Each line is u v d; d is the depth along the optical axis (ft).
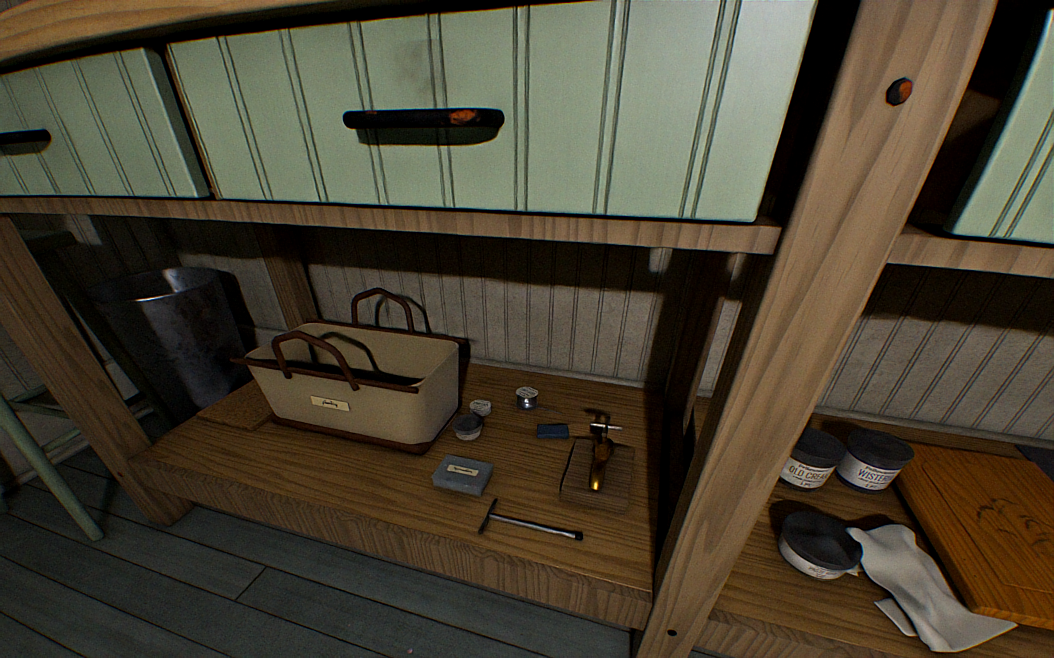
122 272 4.097
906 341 2.928
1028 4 0.709
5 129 1.464
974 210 0.828
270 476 2.667
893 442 2.453
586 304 3.484
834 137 0.839
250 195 1.317
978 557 1.979
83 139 1.387
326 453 2.856
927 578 1.919
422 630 2.512
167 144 1.303
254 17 0.992
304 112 1.122
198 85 1.166
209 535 3.106
